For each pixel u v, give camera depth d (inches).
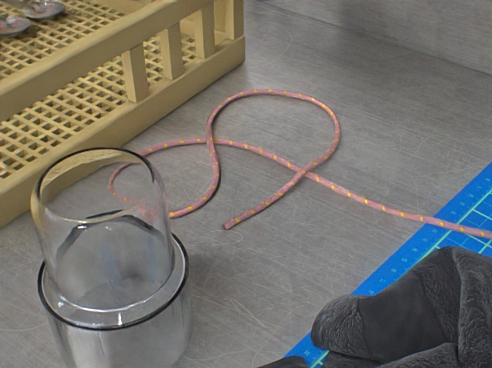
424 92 23.67
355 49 26.04
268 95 23.54
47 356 15.21
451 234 18.07
